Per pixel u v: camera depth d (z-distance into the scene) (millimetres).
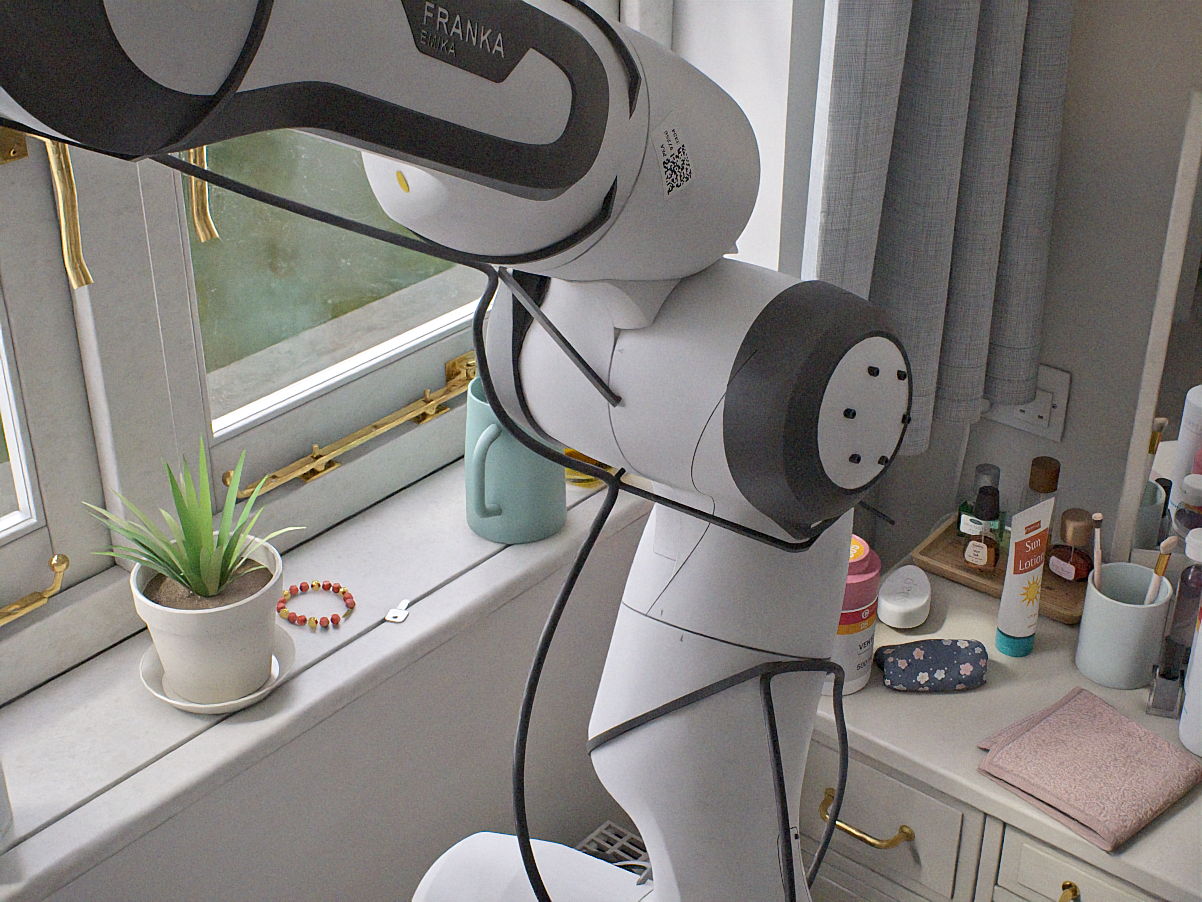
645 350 756
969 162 1608
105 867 1275
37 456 1316
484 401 1545
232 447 1470
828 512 758
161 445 1371
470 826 1636
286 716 1320
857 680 1687
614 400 765
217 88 450
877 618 1808
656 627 836
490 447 1492
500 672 1593
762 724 829
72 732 1302
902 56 1439
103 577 1388
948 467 2017
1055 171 1662
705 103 708
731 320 739
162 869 1323
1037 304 1725
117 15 419
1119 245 1766
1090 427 1871
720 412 734
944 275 1599
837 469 733
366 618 1434
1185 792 1553
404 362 1606
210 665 1298
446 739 1560
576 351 775
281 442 1514
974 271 1657
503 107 554
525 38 557
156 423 1359
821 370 716
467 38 531
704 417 739
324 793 1448
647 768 831
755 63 1667
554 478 1520
